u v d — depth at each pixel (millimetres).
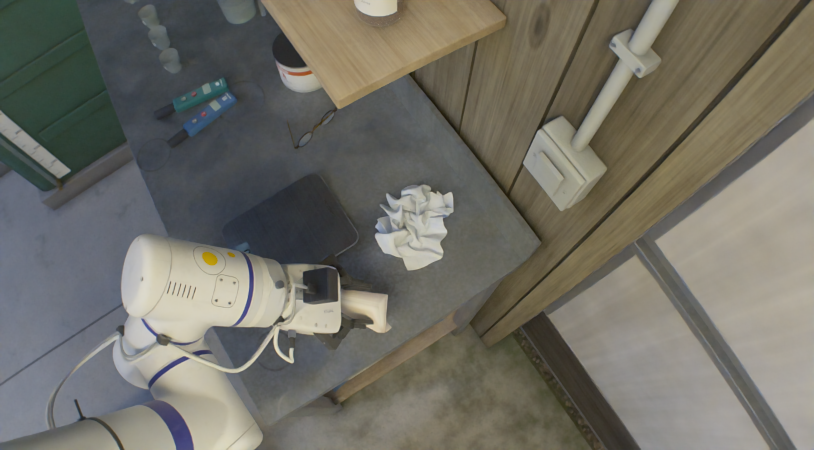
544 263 904
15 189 1877
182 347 599
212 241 929
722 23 335
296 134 1010
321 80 549
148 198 1872
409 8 584
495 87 715
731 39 336
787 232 520
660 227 747
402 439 1603
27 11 1144
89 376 1631
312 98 1040
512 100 694
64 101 1488
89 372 1636
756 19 306
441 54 575
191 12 1126
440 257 907
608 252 683
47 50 1291
